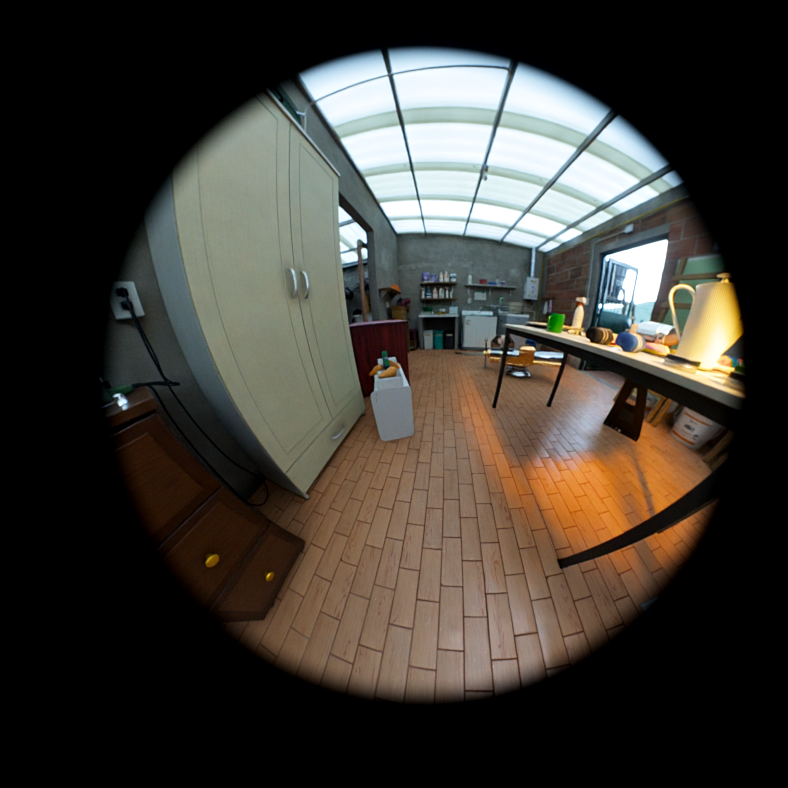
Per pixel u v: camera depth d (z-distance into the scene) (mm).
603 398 1202
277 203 303
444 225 2429
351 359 1005
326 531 441
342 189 971
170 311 199
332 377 806
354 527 476
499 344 1926
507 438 933
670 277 544
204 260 174
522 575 284
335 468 752
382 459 836
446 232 2701
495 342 1948
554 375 1885
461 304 3396
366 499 602
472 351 3247
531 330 655
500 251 2733
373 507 568
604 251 1200
